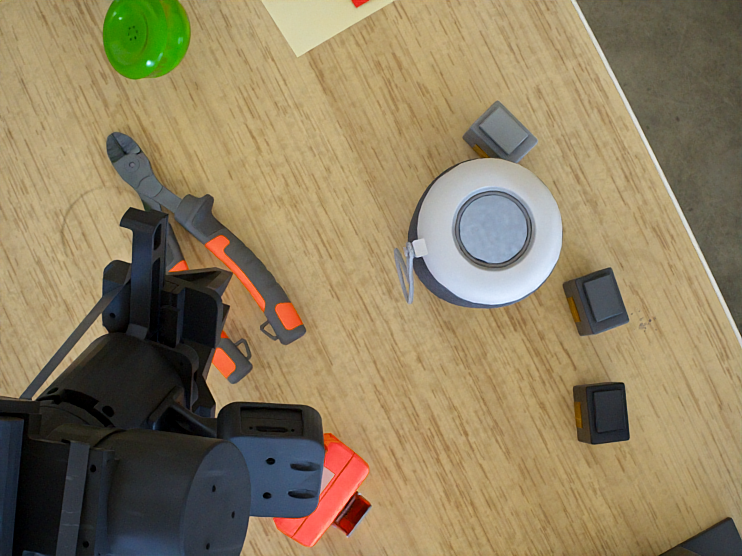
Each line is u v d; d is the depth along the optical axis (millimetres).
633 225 980
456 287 851
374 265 967
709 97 1967
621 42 1964
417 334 966
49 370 616
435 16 981
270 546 951
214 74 968
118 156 955
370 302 965
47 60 962
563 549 963
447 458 962
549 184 978
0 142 956
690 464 972
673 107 1963
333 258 966
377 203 970
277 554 951
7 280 951
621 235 979
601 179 981
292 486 611
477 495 962
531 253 850
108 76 964
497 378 968
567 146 981
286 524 826
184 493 524
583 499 966
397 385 963
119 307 646
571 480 966
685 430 974
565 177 979
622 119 985
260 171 966
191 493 527
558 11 987
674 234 982
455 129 976
